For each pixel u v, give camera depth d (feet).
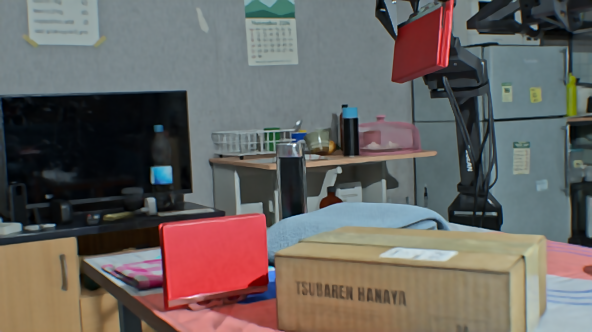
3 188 8.992
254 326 2.052
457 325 1.726
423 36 2.871
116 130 9.066
